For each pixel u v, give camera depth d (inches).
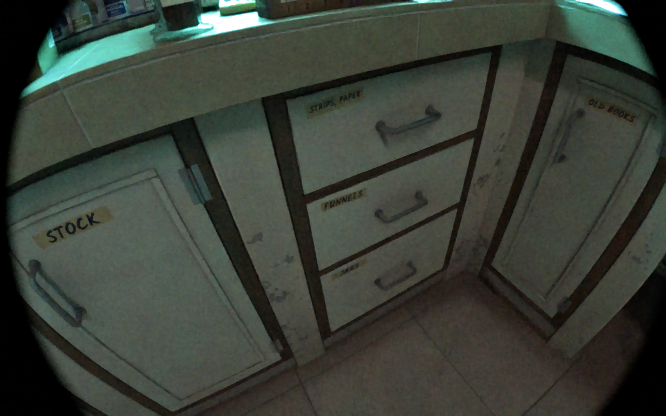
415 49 15.31
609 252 22.93
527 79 24.55
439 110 21.60
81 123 9.74
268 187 17.84
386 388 31.03
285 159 17.37
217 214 17.08
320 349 33.32
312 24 12.09
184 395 25.45
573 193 24.46
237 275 20.54
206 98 11.64
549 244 28.48
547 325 32.06
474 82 21.84
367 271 28.93
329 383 31.85
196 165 14.85
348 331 34.63
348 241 24.76
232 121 14.62
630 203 20.17
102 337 17.40
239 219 18.05
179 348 21.63
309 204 20.28
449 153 25.10
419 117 20.97
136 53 9.53
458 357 32.92
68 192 12.24
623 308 34.49
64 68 10.18
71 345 16.42
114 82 9.64
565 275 27.65
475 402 28.97
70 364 17.03
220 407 30.16
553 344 31.79
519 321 35.46
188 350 22.27
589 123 21.19
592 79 19.74
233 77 11.72
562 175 24.86
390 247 28.63
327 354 34.45
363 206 23.25
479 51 20.36
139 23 18.34
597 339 32.07
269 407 30.11
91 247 14.15
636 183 19.30
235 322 23.22
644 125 17.43
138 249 15.65
